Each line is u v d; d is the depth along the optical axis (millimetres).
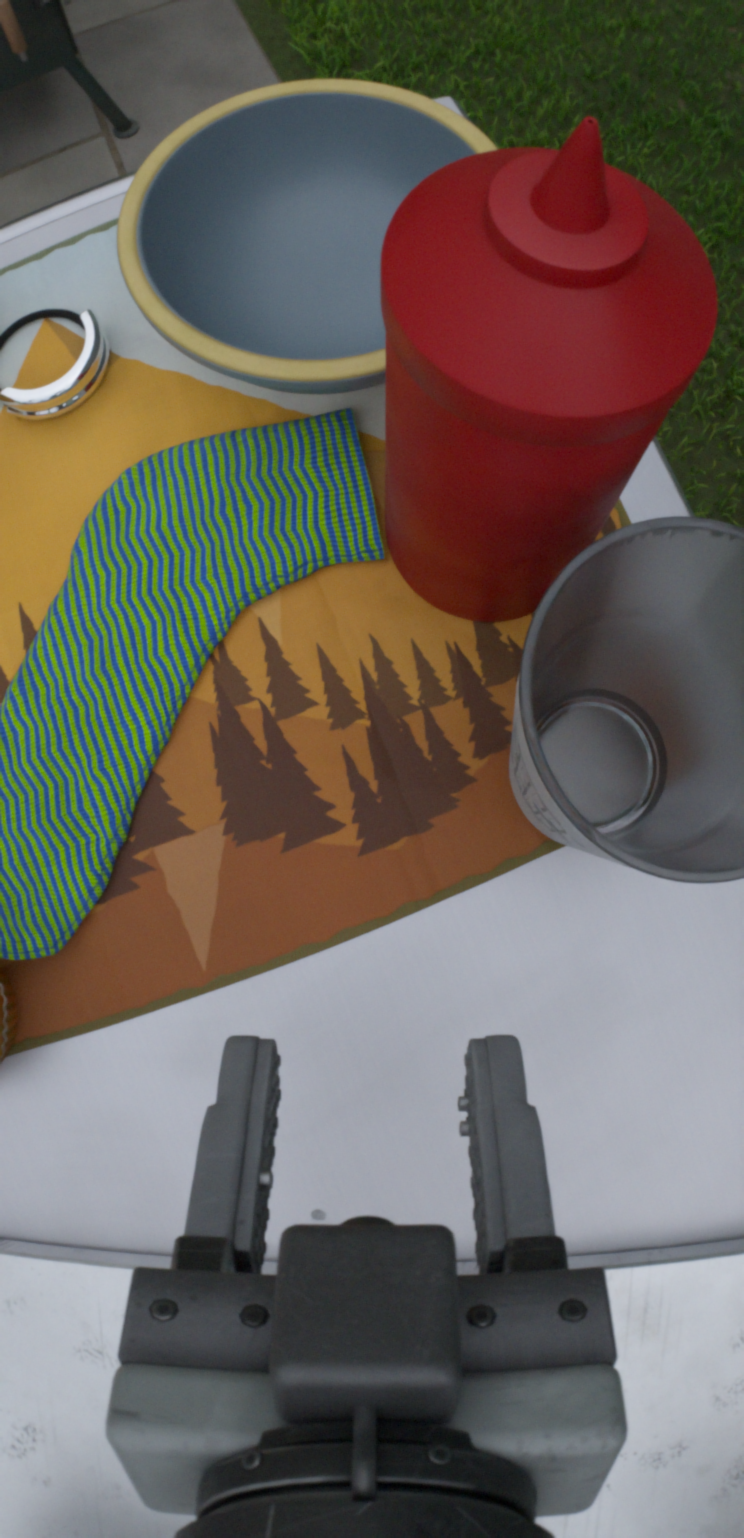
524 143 1412
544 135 1392
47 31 1148
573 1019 383
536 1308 148
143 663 393
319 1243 142
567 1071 380
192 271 393
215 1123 195
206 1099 382
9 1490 344
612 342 209
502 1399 132
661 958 385
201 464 402
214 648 398
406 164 387
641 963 385
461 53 1412
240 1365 140
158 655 393
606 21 1433
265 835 393
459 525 304
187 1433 127
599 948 386
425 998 385
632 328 208
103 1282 356
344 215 407
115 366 418
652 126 1408
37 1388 350
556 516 285
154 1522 341
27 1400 349
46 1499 343
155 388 416
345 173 399
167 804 395
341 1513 107
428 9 1445
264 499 398
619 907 387
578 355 210
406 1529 105
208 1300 151
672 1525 336
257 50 1452
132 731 390
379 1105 381
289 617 402
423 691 398
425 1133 379
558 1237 168
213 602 395
